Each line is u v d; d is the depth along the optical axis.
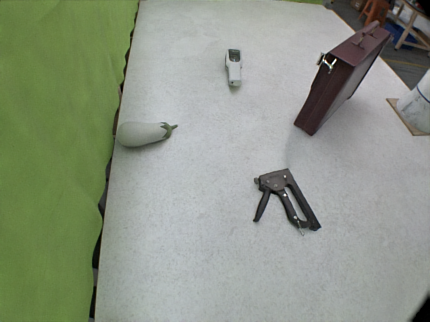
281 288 0.484
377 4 3.248
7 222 0.238
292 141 0.734
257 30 1.176
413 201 0.626
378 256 0.529
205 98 0.832
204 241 0.537
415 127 0.804
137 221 0.555
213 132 0.738
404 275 0.499
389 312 0.449
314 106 0.671
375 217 0.592
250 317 0.448
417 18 4.581
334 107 0.683
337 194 0.629
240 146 0.710
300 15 1.355
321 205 0.607
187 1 1.363
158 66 0.932
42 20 0.320
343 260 0.523
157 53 0.989
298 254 0.529
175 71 0.917
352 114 0.833
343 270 0.509
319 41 1.162
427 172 0.694
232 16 1.262
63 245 0.374
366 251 0.536
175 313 0.446
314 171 0.671
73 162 0.442
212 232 0.550
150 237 0.535
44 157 0.316
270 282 0.491
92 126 0.535
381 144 0.753
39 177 0.309
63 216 0.378
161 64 0.941
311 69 0.990
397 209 0.608
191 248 0.526
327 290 0.482
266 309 0.458
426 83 0.728
